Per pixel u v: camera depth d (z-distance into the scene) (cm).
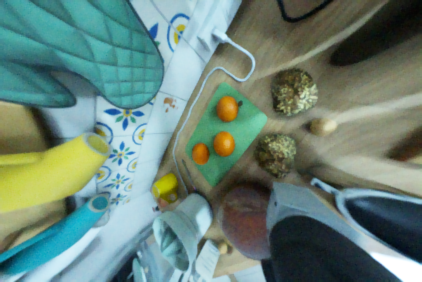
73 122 16.2
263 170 26.7
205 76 35.7
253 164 29.3
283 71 21.8
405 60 16.1
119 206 44.8
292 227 7.8
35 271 24.8
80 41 9.4
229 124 31.7
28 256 20.4
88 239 27.5
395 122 16.4
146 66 15.6
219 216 29.2
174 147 45.8
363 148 17.4
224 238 35.9
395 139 16.4
